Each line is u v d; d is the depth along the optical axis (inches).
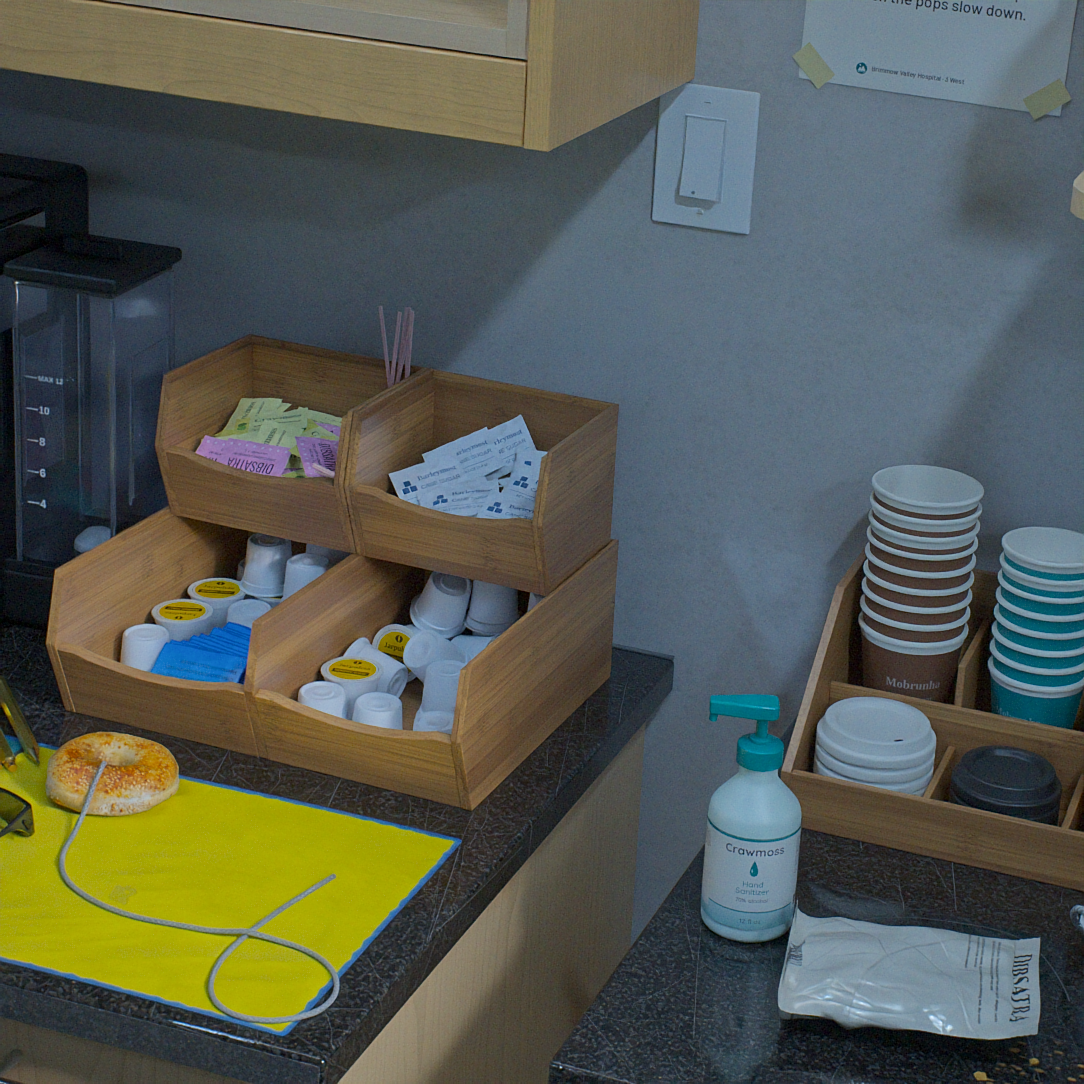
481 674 73.29
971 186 77.63
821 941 65.94
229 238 87.35
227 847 71.53
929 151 77.77
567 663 80.00
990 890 72.12
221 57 71.06
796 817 67.82
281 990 64.70
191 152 86.89
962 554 76.68
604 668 83.46
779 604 84.03
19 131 89.04
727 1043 63.74
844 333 80.45
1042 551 78.14
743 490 83.29
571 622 79.68
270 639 75.52
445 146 83.47
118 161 88.00
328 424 83.91
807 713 75.51
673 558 84.92
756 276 80.94
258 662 75.06
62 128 88.40
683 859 88.18
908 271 79.12
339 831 72.79
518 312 84.29
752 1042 63.86
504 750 76.13
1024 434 79.34
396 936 67.57
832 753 74.63
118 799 72.54
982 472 80.19
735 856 67.49
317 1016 63.73
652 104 80.49
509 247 83.71
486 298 84.56
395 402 80.35
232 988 64.67
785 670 84.66
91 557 78.76
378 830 72.98
